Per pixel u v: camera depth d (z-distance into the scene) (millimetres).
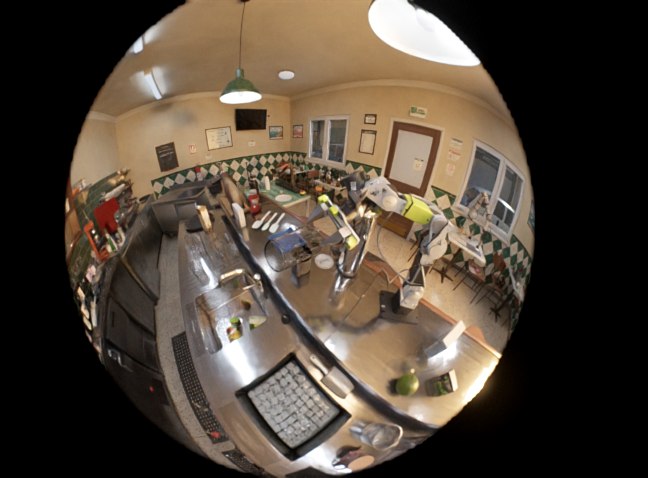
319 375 401
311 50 1195
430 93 1230
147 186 2165
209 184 1850
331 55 1274
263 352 471
